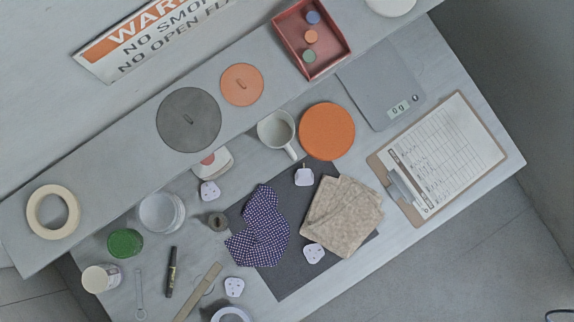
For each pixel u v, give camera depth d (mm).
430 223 2087
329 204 2066
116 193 1621
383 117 2093
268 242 2072
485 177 2097
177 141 1625
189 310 2066
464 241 2978
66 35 1072
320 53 1640
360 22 1650
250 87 1634
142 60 1370
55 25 1016
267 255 2073
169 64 1536
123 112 1648
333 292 2073
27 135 1367
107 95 1463
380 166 2097
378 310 2957
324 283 2075
